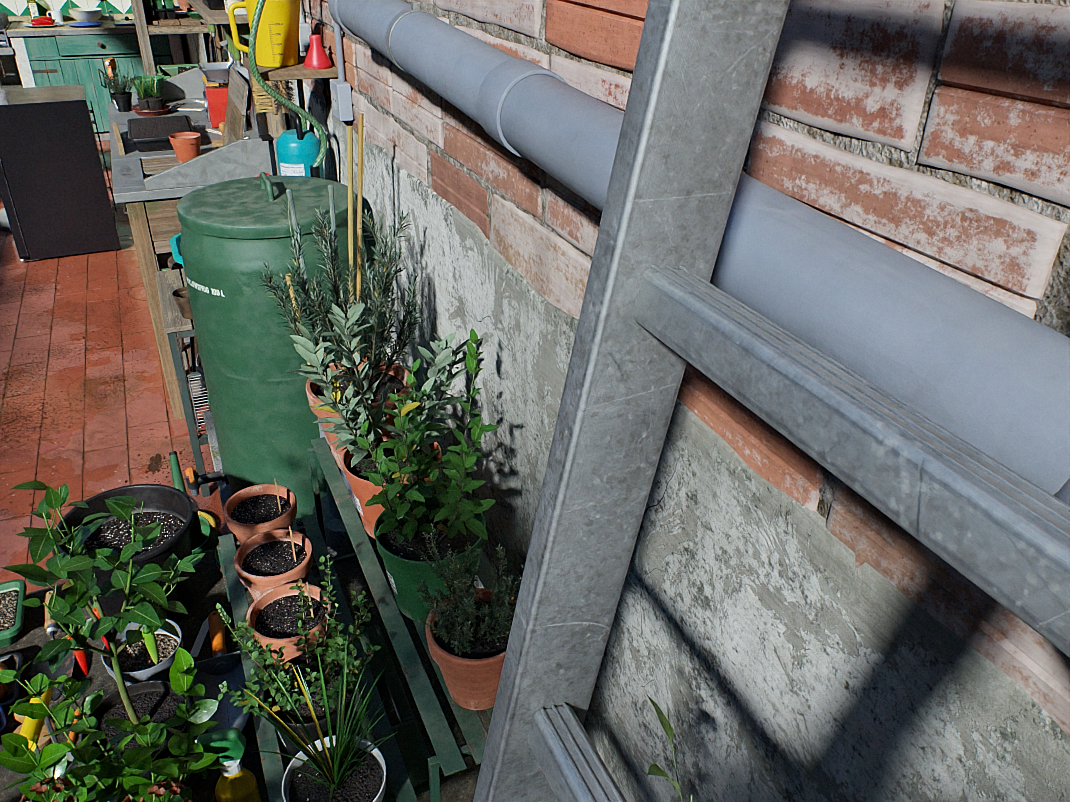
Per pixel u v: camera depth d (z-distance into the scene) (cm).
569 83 100.2
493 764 54.3
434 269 165.0
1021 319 45.9
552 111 85.1
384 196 189.6
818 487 73.3
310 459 174.3
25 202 445.4
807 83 65.0
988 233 52.9
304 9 233.9
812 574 75.0
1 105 421.5
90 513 177.8
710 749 98.2
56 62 658.0
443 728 114.6
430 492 121.6
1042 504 24.5
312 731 124.3
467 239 143.9
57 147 440.5
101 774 119.6
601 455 44.8
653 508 100.3
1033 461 41.4
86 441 308.1
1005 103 50.5
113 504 117.8
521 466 139.8
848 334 51.3
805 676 78.7
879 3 57.6
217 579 191.1
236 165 287.2
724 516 86.4
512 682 51.2
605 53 90.8
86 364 359.5
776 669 82.8
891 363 48.6
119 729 113.9
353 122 205.4
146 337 382.9
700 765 101.5
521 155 97.6
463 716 116.3
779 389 32.1
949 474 25.9
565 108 84.0
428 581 124.8
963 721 61.9
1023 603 23.7
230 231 176.2
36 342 376.5
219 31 401.5
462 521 122.2
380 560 197.6
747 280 59.2
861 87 60.2
